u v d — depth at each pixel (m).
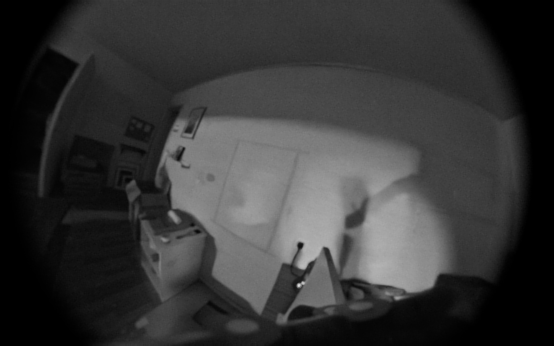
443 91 0.332
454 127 0.297
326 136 0.674
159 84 1.588
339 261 0.480
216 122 1.062
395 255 0.363
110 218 0.693
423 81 0.419
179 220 0.712
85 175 0.618
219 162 0.922
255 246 0.666
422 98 0.437
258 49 0.826
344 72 0.716
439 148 0.357
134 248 0.626
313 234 0.575
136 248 0.642
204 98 1.301
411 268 0.288
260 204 0.724
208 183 0.919
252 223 0.712
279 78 0.922
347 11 0.318
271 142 0.795
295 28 0.556
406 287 0.256
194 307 0.443
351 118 0.636
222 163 0.908
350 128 0.628
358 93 0.646
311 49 0.700
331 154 0.641
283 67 0.946
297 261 0.560
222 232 0.772
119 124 1.160
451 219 0.239
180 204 1.015
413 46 0.276
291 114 0.792
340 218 0.546
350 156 0.598
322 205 0.598
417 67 0.371
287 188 0.688
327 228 0.557
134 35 0.484
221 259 0.724
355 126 0.618
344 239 0.507
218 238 0.773
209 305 0.507
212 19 0.528
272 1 0.381
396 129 0.510
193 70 1.211
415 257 0.300
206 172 0.955
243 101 0.998
